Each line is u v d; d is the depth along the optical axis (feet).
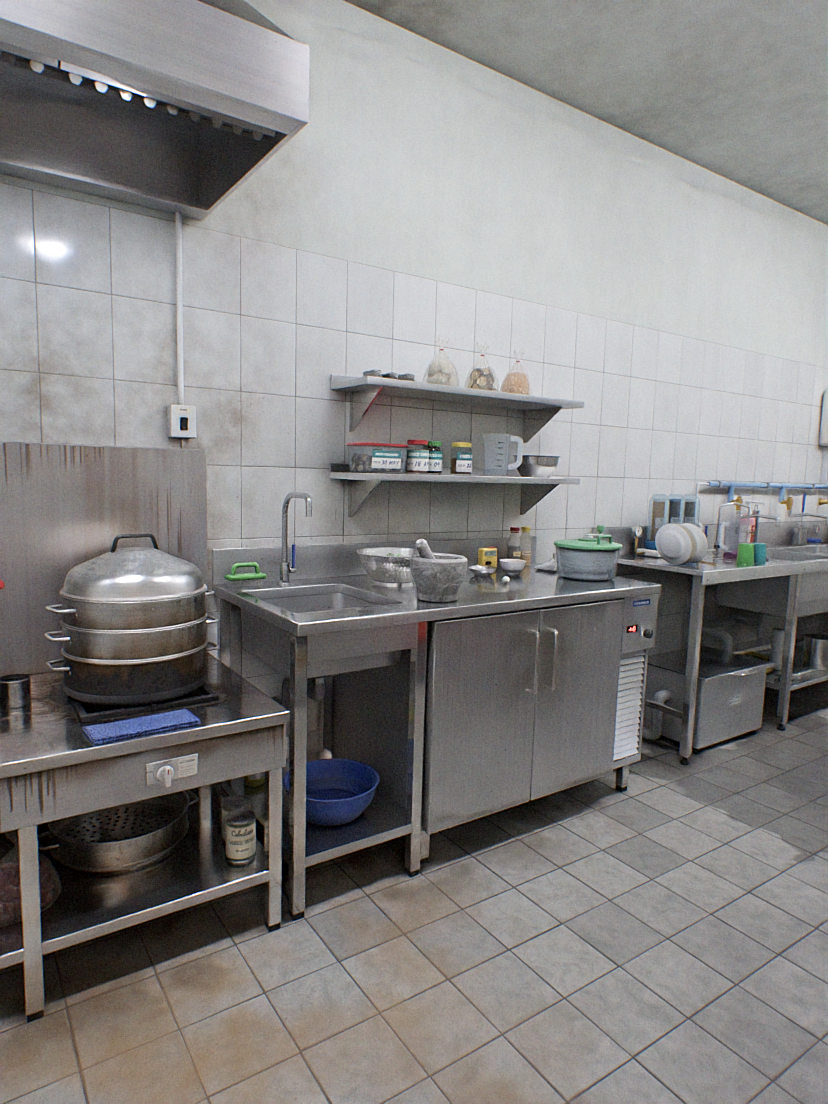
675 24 7.997
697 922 6.408
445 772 6.949
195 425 7.217
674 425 11.999
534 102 9.446
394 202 8.412
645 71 8.934
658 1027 5.161
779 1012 5.346
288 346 7.863
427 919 6.330
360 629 6.285
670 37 8.234
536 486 9.850
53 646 6.786
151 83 4.617
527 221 9.620
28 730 5.268
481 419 9.568
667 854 7.553
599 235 10.440
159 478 7.168
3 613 6.510
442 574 6.801
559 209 9.927
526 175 9.515
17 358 6.391
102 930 5.252
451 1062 4.804
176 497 7.288
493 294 9.433
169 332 7.118
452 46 8.528
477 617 6.955
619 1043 5.004
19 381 6.421
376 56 8.057
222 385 7.490
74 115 6.366
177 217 6.949
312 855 6.269
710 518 12.933
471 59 8.784
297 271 7.819
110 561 5.752
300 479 8.137
